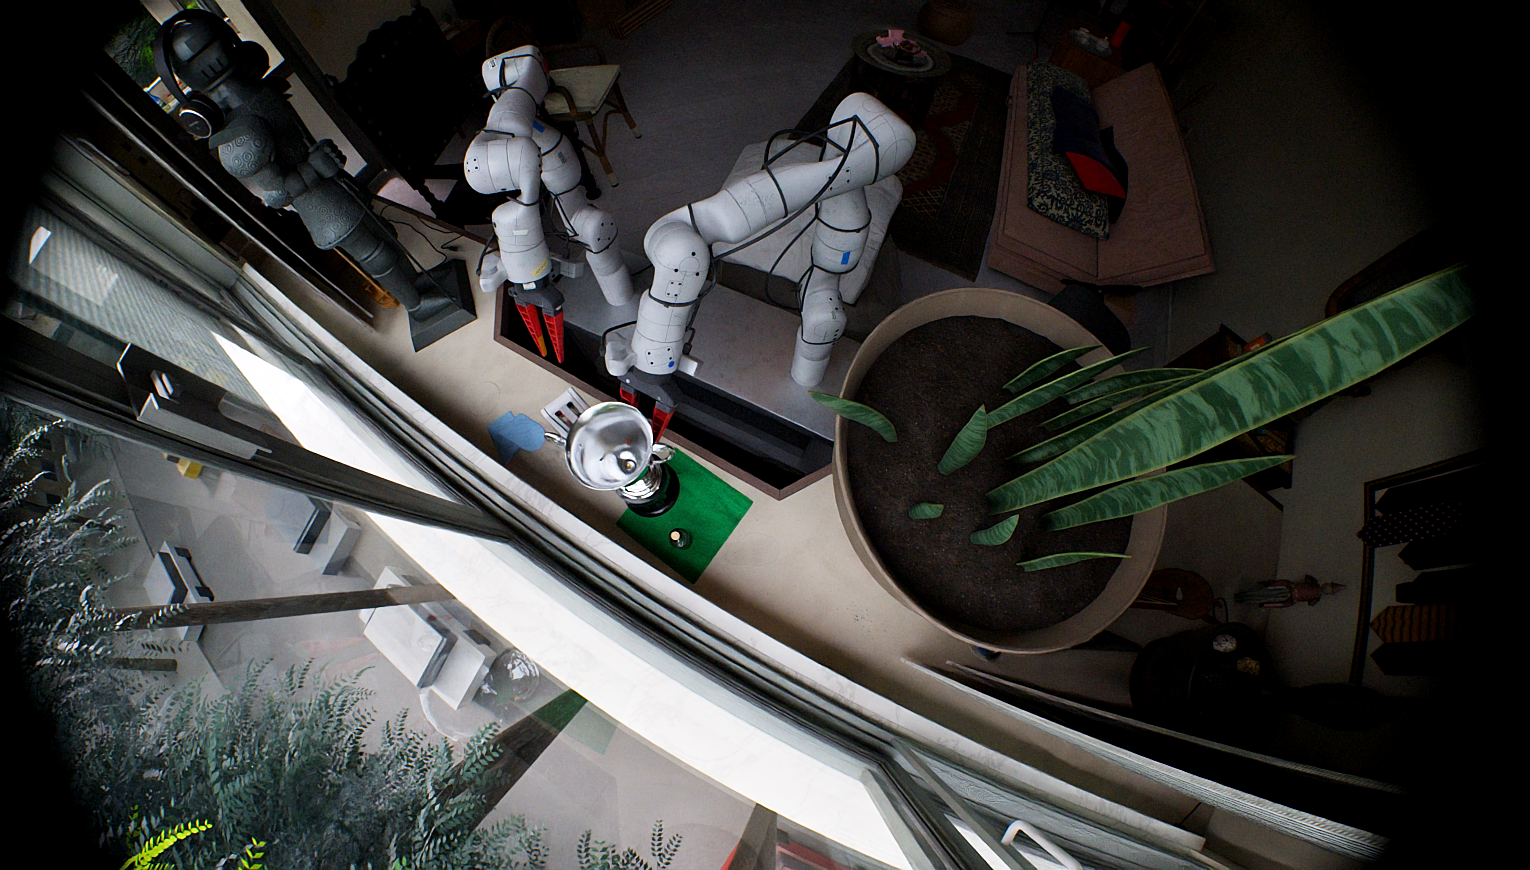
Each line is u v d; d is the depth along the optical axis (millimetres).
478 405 1025
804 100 2448
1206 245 1221
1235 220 1451
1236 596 811
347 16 1573
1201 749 279
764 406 1175
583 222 978
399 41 1143
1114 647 626
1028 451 510
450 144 2478
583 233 991
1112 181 1456
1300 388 171
